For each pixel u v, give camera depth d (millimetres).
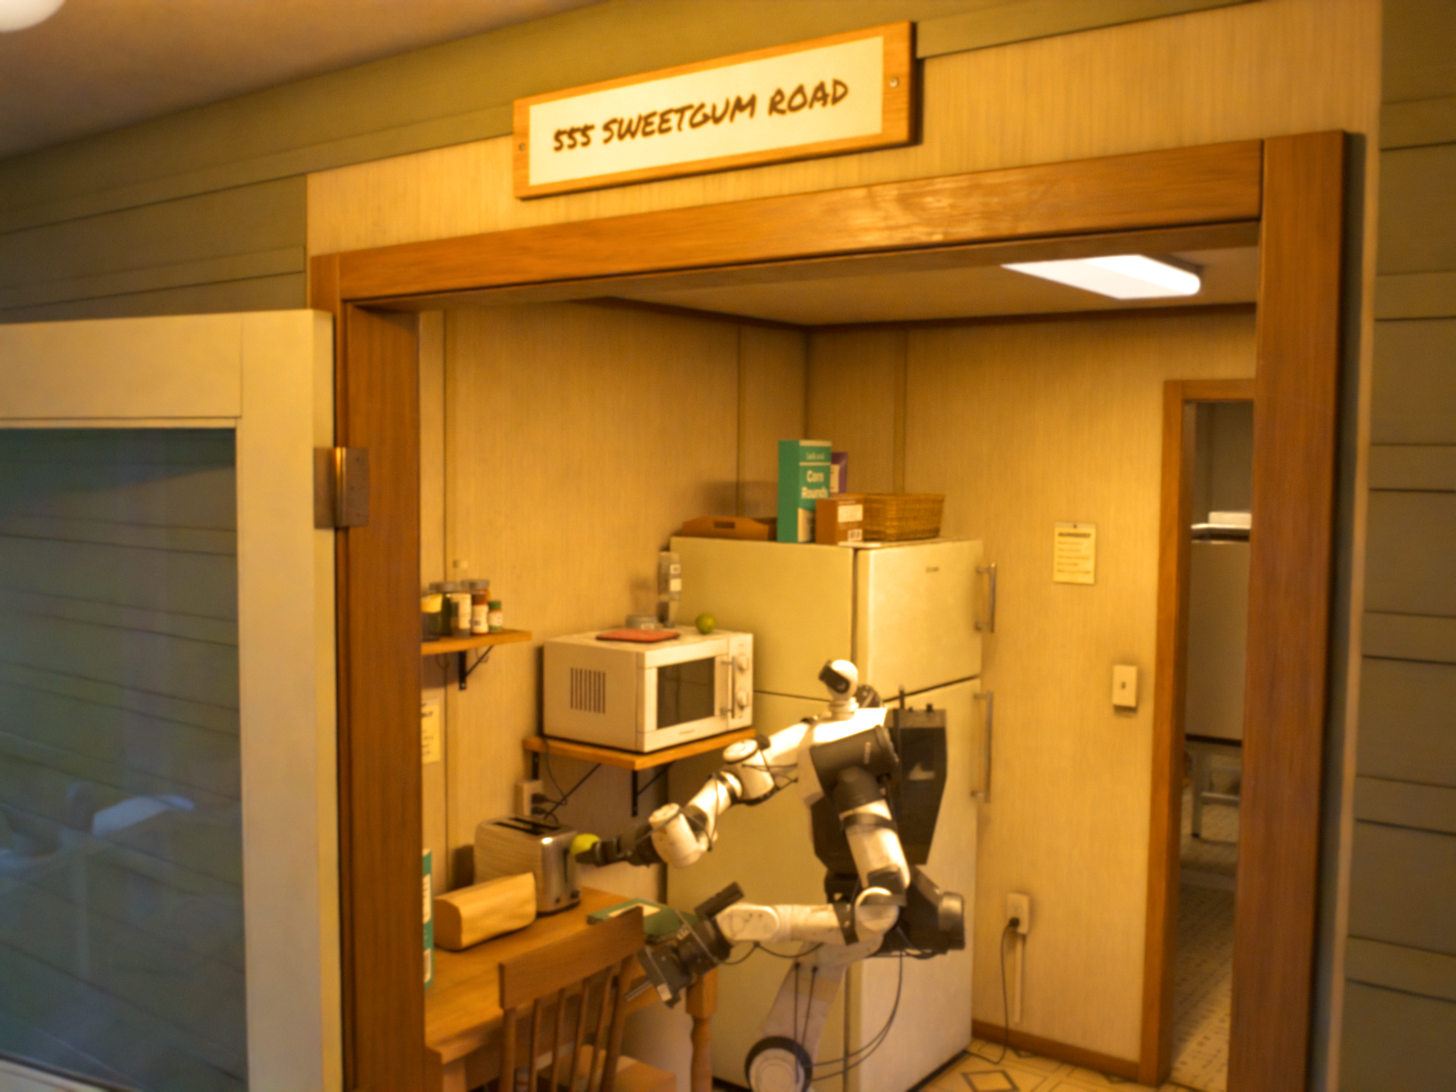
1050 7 1051
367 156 1538
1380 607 934
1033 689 4226
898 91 1125
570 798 3825
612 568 3922
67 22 1385
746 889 3916
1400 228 915
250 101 1671
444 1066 2569
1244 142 965
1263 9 963
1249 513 7866
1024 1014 4292
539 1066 3773
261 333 1562
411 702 1681
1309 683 956
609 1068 2922
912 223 1126
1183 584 3971
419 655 1694
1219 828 6928
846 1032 3749
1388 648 929
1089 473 4086
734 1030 3966
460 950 3059
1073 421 4108
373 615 1628
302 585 1559
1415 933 929
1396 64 910
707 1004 3230
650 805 4109
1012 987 4313
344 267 1561
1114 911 4100
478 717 3532
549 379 3681
